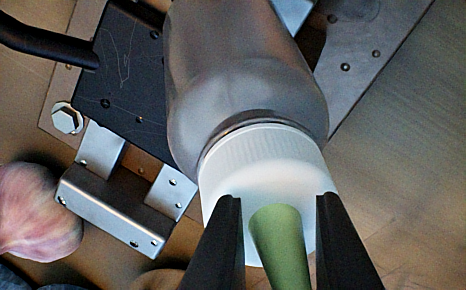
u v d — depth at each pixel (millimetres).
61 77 258
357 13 202
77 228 295
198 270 65
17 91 284
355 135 240
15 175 282
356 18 203
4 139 306
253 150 84
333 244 68
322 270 69
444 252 260
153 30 170
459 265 262
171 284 294
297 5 163
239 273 73
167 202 222
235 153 85
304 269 75
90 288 358
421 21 205
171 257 317
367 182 251
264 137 86
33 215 278
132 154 228
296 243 78
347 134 241
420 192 246
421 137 231
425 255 264
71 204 223
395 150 238
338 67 216
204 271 65
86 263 345
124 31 172
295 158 82
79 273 353
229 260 67
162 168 213
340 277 63
